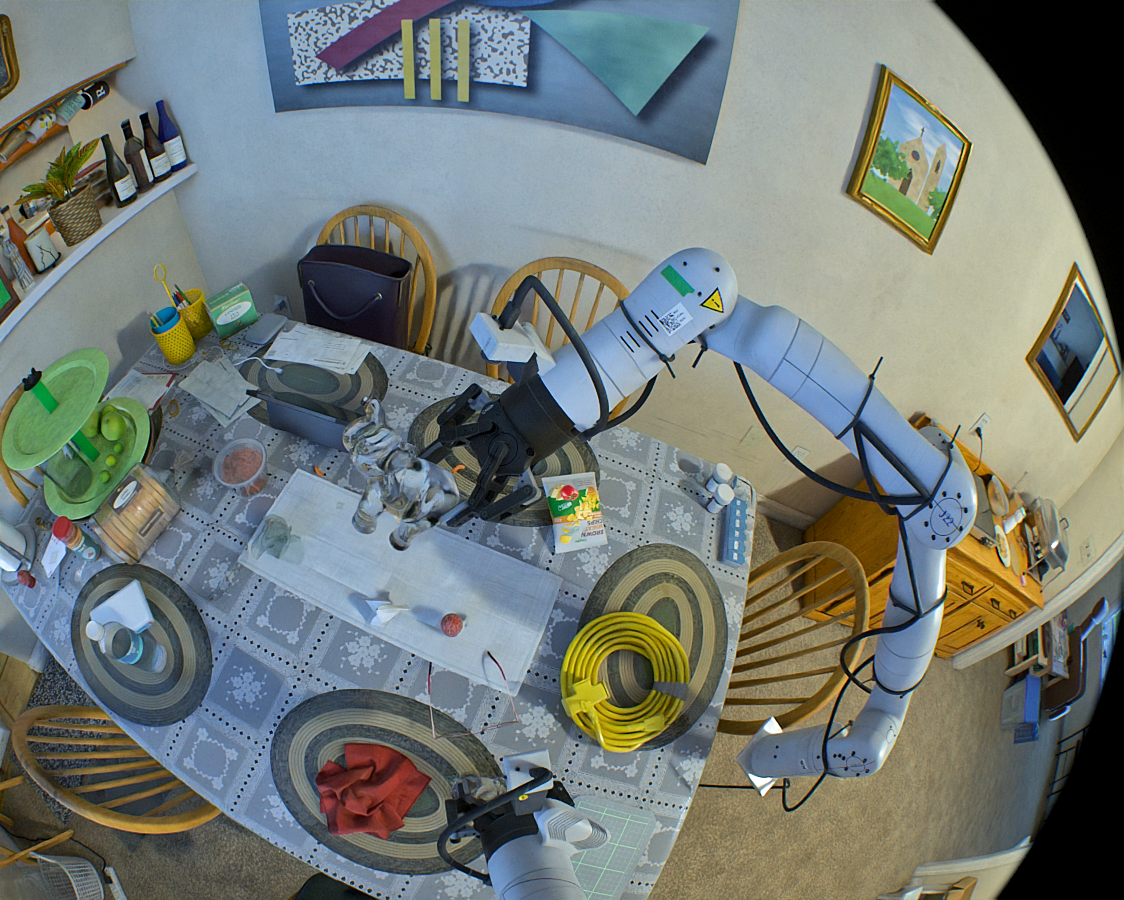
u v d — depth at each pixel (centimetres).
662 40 55.4
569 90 76.7
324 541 87.8
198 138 116.5
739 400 136.1
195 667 74.4
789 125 58.6
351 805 59.9
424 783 65.1
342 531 89.2
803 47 37.8
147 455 95.7
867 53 25.9
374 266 130.9
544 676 74.7
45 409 78.0
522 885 27.1
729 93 60.7
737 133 68.7
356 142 109.9
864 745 34.6
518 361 32.7
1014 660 97.4
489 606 81.3
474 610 80.8
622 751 64.7
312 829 60.2
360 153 113.1
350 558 86.2
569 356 38.6
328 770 65.7
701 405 146.0
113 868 96.7
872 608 119.9
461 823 28.9
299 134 110.8
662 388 148.2
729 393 136.0
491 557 86.2
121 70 86.9
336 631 79.3
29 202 191.1
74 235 97.6
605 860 56.0
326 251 129.9
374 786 62.2
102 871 91.4
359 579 84.2
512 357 32.1
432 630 79.2
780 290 97.5
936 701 110.5
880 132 41.4
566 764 66.4
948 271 54.2
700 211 92.0
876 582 108.2
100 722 128.6
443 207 122.5
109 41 66.4
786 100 53.4
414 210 126.5
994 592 72.2
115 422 92.8
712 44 50.2
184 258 165.0
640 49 59.9
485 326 31.3
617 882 53.3
